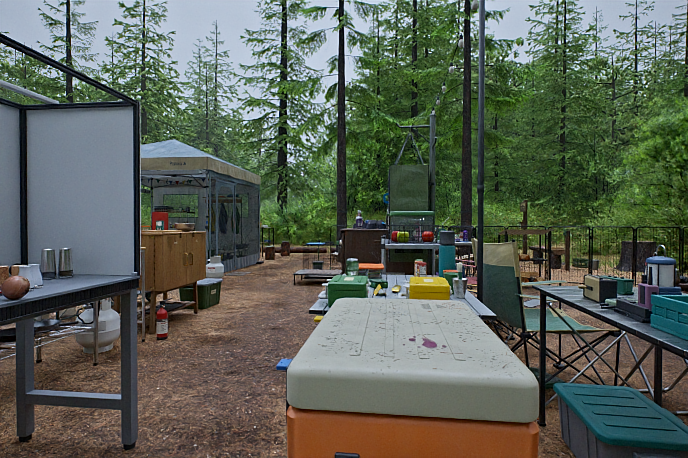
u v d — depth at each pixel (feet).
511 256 7.623
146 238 12.310
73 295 4.694
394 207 10.423
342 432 2.092
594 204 54.699
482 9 7.193
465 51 40.843
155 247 12.276
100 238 6.200
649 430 5.021
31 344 6.280
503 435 1.987
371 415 2.100
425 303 3.843
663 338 3.656
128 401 5.971
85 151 6.210
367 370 2.101
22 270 4.626
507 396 1.981
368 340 2.612
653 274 5.589
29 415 6.251
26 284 4.171
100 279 5.676
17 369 6.189
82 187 6.225
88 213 6.218
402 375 2.061
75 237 6.251
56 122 6.263
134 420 6.050
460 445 2.015
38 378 8.731
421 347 2.447
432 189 10.914
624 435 4.856
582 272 28.512
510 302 7.822
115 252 6.172
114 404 5.999
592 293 5.483
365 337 2.681
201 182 35.256
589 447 5.312
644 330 3.932
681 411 7.129
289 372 2.163
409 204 10.348
